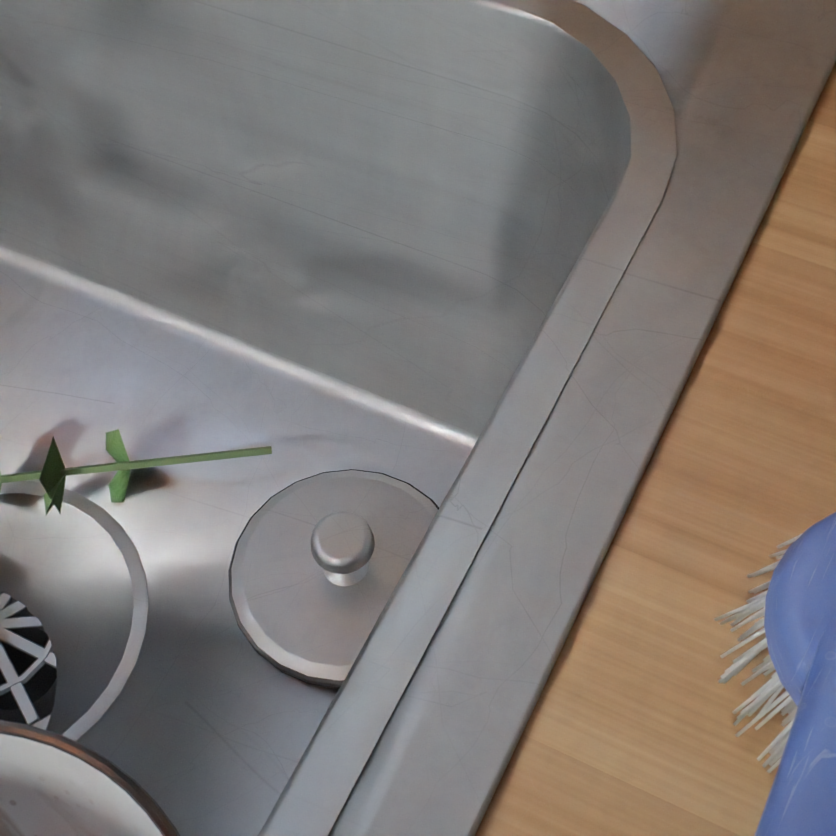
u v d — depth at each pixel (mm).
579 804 224
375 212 416
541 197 373
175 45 403
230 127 419
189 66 407
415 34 354
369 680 233
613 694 234
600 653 239
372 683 233
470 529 250
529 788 226
